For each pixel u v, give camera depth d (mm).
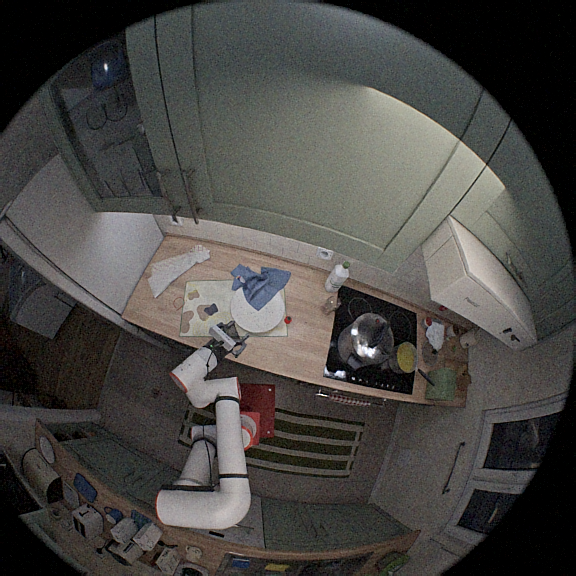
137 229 894
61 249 467
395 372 893
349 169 283
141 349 1782
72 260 543
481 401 664
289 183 359
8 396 789
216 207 467
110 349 1753
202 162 340
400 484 1024
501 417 438
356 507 1107
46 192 291
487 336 775
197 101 201
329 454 1493
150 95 170
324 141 247
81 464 655
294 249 1009
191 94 183
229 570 420
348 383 886
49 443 571
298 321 991
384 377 891
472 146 96
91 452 861
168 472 1208
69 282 558
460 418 802
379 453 1474
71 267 548
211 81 162
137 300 996
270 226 487
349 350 823
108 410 1515
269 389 1693
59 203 373
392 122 160
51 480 402
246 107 214
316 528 810
